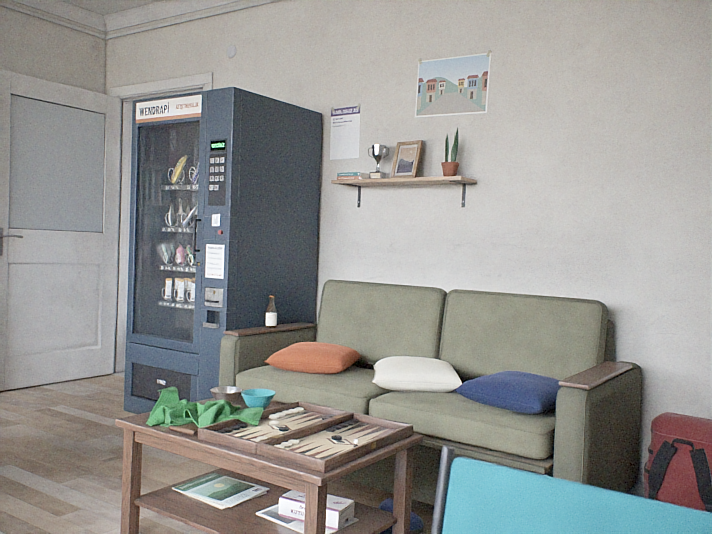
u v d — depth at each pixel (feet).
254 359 10.985
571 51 10.395
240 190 11.299
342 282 12.077
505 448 7.969
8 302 14.770
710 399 9.329
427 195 11.830
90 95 16.076
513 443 7.911
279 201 12.109
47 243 15.381
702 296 9.376
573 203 10.375
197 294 11.571
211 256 11.369
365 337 11.512
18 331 14.959
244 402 8.631
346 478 9.416
